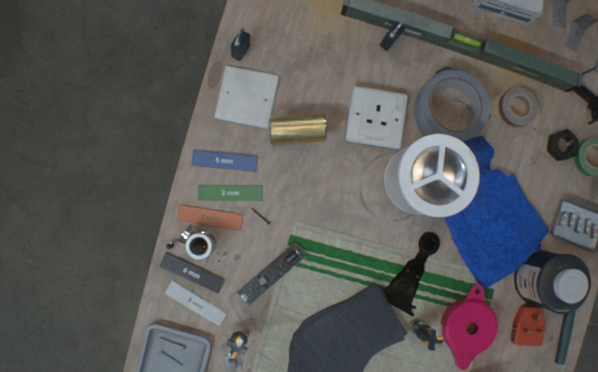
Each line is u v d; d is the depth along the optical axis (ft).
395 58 3.044
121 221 5.641
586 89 2.980
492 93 3.036
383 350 2.985
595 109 2.978
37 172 5.660
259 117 3.012
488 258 2.974
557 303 2.660
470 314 2.888
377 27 3.050
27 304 5.614
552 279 2.662
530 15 2.904
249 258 3.010
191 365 2.981
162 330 2.972
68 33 5.708
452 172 2.599
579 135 3.027
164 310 3.002
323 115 2.843
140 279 5.621
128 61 5.695
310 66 3.043
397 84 3.039
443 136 2.580
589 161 3.022
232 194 3.014
